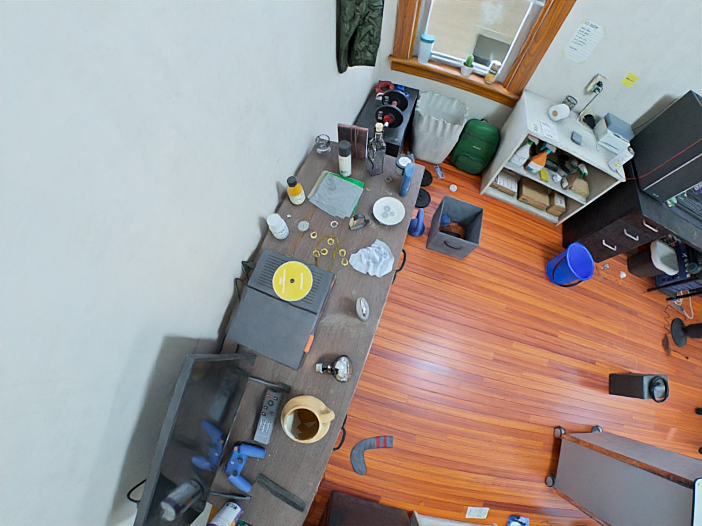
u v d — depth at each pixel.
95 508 0.331
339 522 0.907
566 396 1.356
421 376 1.445
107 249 0.324
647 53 0.752
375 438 1.320
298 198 0.853
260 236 0.884
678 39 0.628
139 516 0.277
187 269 0.552
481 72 1.361
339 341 0.751
